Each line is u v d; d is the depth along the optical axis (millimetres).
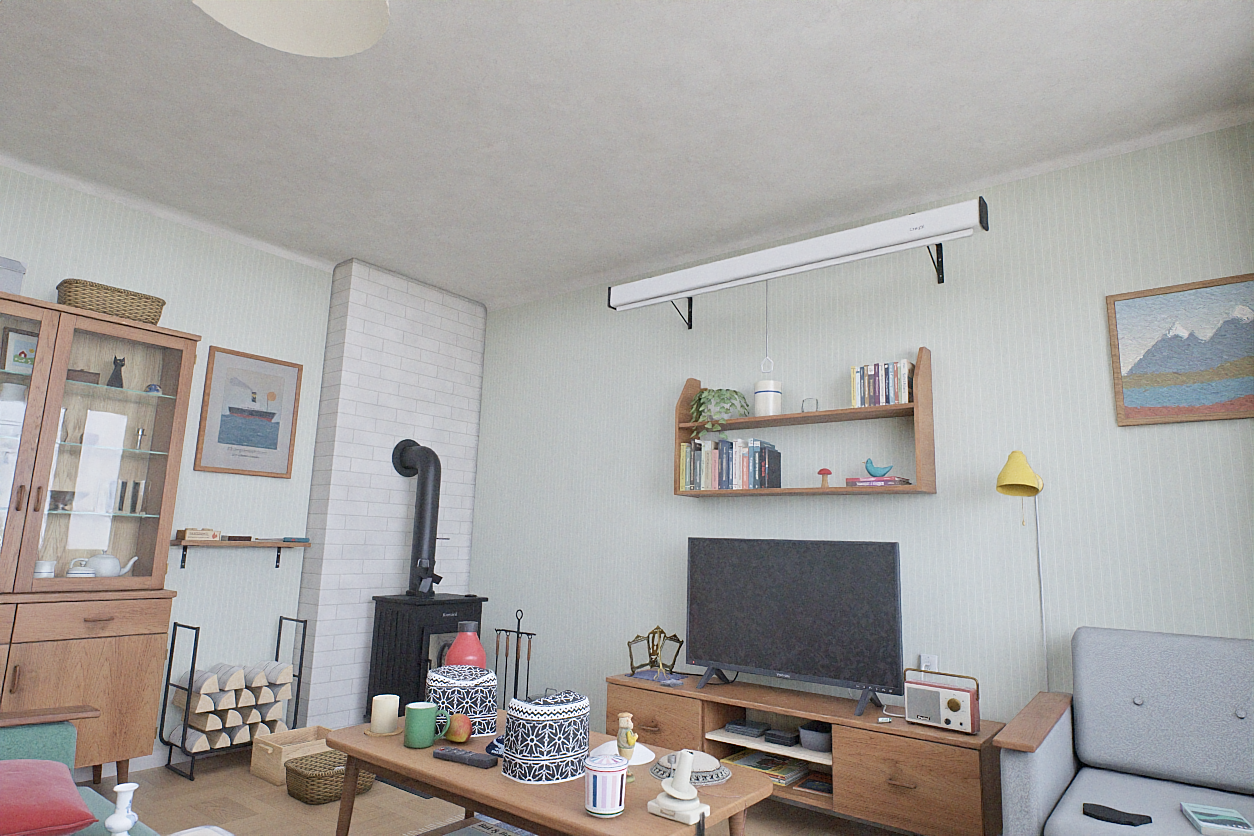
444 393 4374
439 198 3250
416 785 1759
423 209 3364
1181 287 2438
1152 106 2430
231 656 3502
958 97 2415
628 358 3906
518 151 2836
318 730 3401
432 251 3855
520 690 4014
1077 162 2712
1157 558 2386
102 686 2741
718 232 3511
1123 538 2451
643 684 3072
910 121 2558
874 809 2440
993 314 2812
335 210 3403
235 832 2544
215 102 2574
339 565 3760
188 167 3042
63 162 3033
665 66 2304
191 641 3372
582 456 4000
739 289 3542
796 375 3284
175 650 3317
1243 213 2388
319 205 3356
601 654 3712
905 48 2188
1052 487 2601
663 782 1458
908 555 2867
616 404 3908
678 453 3390
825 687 2987
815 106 2488
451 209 3355
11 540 2631
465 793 1569
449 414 4391
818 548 2887
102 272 3216
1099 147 2660
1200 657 2050
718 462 3268
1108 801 1848
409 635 3558
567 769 1633
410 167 2985
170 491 3047
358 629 3813
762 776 1701
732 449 3234
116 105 2611
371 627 3872
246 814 2709
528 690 3978
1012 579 2633
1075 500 2552
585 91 2445
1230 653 2016
